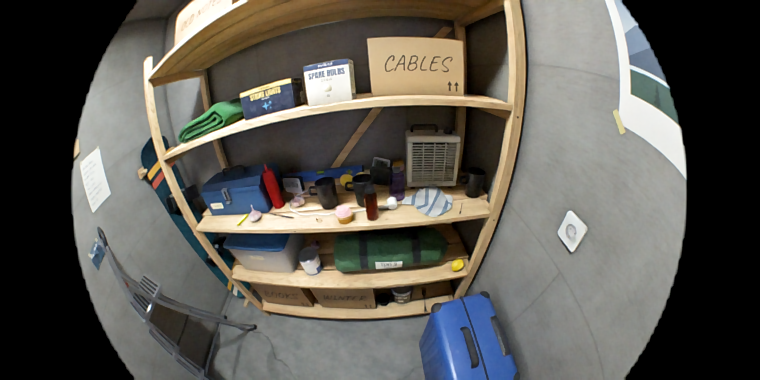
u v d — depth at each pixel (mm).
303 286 871
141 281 354
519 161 540
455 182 807
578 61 192
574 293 263
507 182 584
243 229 661
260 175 698
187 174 997
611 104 143
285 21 498
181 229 840
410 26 674
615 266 150
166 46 426
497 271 690
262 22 431
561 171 351
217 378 549
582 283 245
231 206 722
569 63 223
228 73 705
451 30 674
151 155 600
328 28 665
